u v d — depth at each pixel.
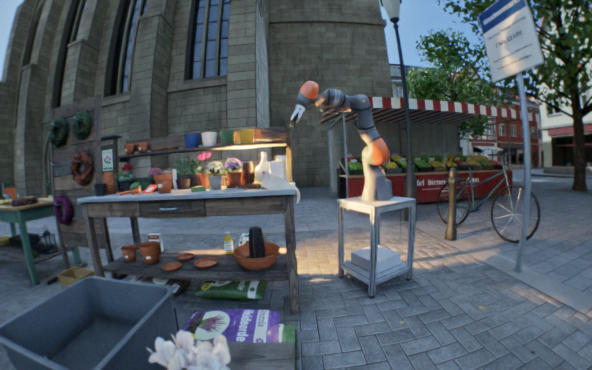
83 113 1.494
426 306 1.346
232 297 1.554
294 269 1.401
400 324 1.206
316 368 0.934
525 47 1.197
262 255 1.676
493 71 1.622
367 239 2.937
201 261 1.710
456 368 0.773
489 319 1.043
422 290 1.554
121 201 1.324
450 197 2.538
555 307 0.897
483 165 5.007
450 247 2.318
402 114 6.727
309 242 2.964
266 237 3.265
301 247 2.791
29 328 0.234
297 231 3.524
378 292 1.620
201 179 1.626
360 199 1.835
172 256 1.807
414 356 0.925
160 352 0.220
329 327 1.262
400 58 3.511
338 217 1.889
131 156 1.746
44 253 1.560
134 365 0.272
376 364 0.918
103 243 1.642
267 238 3.210
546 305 0.954
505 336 0.862
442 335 1.031
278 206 1.374
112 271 1.408
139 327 0.306
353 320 1.311
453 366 0.791
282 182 1.409
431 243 2.535
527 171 1.415
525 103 1.363
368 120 1.632
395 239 2.828
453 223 2.524
